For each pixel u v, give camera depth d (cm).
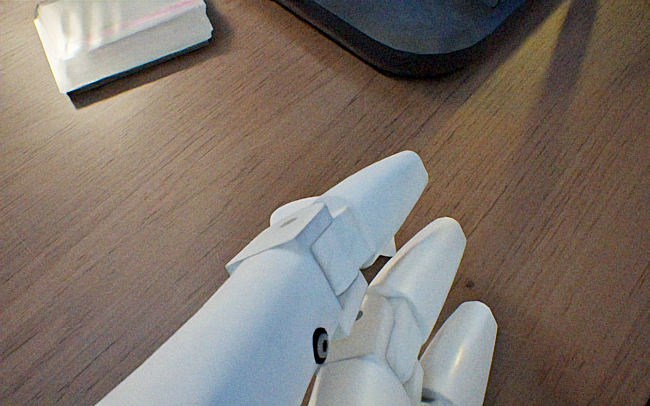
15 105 26.8
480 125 25.4
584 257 21.4
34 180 24.2
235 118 26.0
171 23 27.8
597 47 28.1
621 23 29.0
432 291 6.5
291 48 28.6
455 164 24.1
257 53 28.5
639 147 24.4
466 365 6.7
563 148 24.5
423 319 6.1
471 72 27.3
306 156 24.6
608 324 19.9
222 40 29.1
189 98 26.8
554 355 19.3
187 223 22.8
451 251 7.5
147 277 21.4
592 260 21.4
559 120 25.4
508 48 28.2
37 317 20.6
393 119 25.7
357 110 26.1
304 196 23.4
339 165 24.3
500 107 25.9
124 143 25.3
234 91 27.0
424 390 6.3
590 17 29.4
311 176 24.0
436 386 6.3
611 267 21.2
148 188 23.8
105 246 22.3
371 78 27.2
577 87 26.5
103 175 24.3
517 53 28.0
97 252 22.1
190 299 20.9
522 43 28.4
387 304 5.6
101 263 21.8
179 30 27.8
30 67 28.3
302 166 24.3
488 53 28.0
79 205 23.4
